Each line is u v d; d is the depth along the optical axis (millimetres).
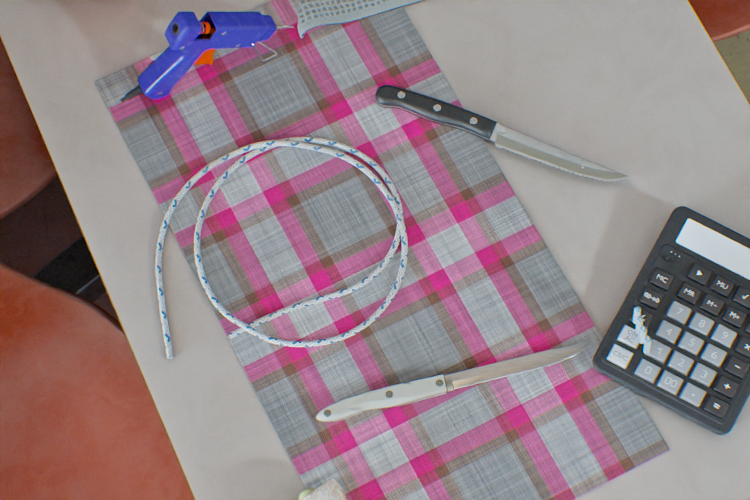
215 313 1481
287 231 1508
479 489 1422
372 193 1521
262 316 1479
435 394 1444
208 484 1427
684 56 1569
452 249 1500
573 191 1521
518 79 1562
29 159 1836
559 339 1469
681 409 1431
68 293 1729
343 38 1578
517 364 1453
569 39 1577
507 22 1584
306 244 1503
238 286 1490
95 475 1736
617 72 1564
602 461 1430
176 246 1506
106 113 1554
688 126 1543
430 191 1521
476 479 1425
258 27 1517
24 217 2313
